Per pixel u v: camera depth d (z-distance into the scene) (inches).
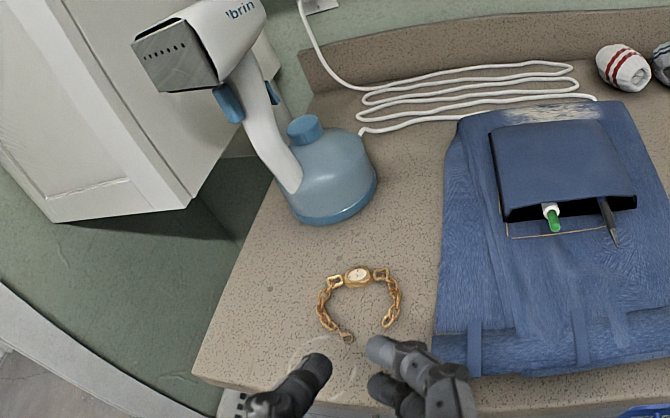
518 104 19.05
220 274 44.11
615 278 9.83
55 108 14.38
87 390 24.43
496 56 22.10
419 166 18.23
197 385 37.78
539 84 19.73
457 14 21.28
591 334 8.99
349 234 16.69
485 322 10.91
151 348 32.62
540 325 9.92
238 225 44.46
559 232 11.95
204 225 42.15
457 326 11.35
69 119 14.79
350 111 24.14
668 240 9.76
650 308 8.54
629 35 17.50
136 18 14.08
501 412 9.65
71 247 25.59
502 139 14.47
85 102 13.31
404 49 23.46
